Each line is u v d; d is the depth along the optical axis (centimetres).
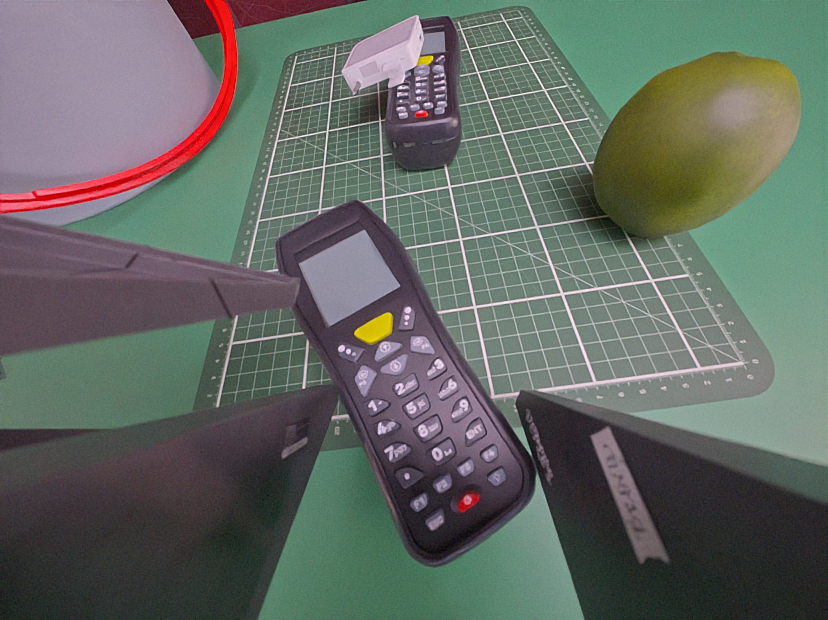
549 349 13.0
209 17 47.7
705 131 9.5
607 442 5.3
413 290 11.4
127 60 18.6
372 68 18.1
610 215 14.1
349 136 22.3
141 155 21.3
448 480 8.4
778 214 15.0
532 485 8.2
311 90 26.4
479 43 26.5
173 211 21.3
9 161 17.3
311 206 19.2
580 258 14.9
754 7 24.5
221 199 21.2
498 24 27.8
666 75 10.3
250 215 19.6
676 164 10.3
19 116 16.2
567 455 6.9
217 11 24.4
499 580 9.9
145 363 15.6
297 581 10.6
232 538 5.0
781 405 11.2
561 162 18.2
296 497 7.5
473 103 22.3
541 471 8.4
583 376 12.3
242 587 5.3
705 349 12.2
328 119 23.8
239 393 13.9
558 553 10.0
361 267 12.5
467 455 8.8
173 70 21.5
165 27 21.0
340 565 10.6
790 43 21.6
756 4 24.7
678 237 14.8
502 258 15.5
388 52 17.2
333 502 11.6
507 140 19.8
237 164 23.0
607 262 14.6
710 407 11.4
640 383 11.9
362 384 9.9
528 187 17.6
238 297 5.4
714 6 25.3
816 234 14.2
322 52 29.8
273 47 32.7
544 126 20.0
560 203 16.7
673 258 14.3
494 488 8.3
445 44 20.4
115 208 22.5
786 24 22.8
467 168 19.0
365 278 12.2
